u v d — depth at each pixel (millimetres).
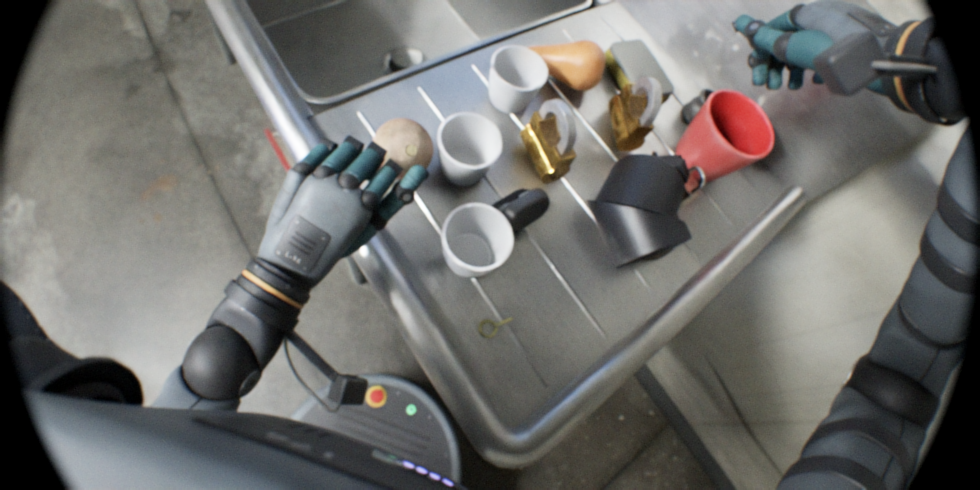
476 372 442
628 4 720
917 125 449
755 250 557
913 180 518
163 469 95
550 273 503
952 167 194
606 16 713
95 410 102
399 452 983
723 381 1056
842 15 261
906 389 259
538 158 532
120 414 106
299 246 345
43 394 102
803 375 833
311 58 936
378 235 463
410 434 1003
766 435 1007
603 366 455
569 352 470
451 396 411
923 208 519
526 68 578
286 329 343
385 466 187
